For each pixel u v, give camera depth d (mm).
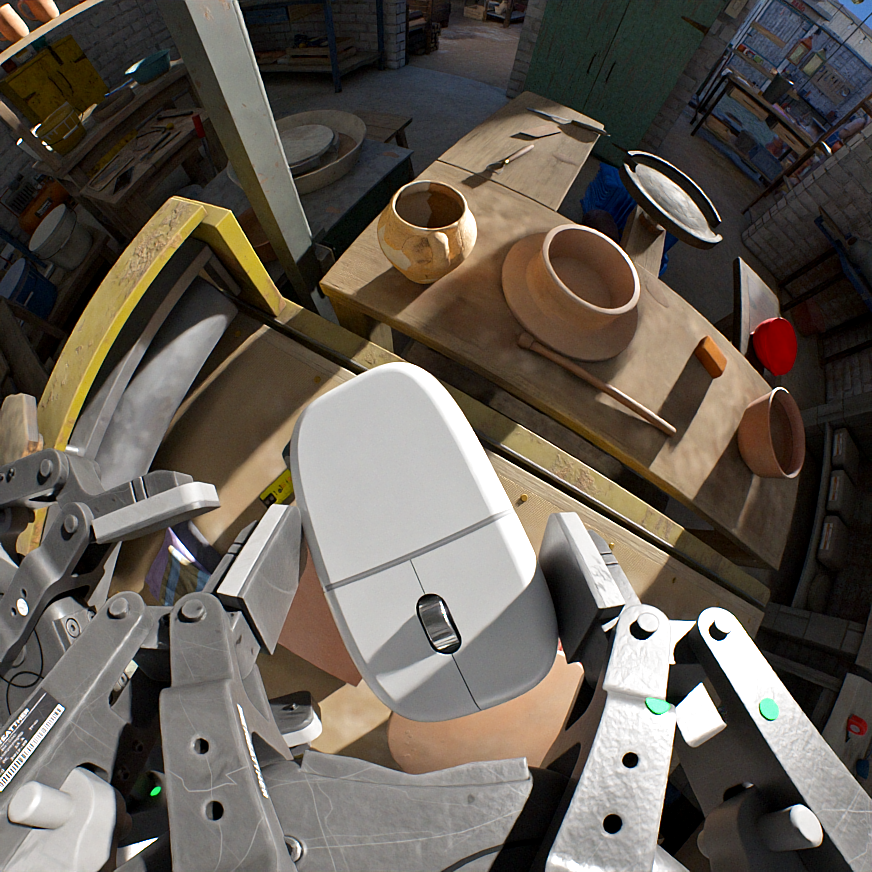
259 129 275
